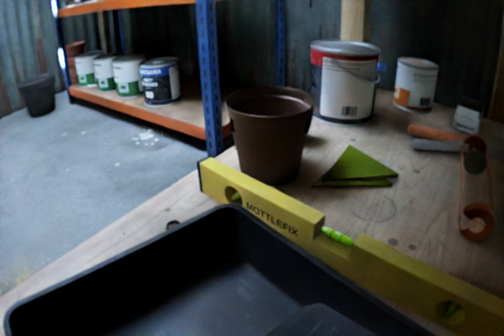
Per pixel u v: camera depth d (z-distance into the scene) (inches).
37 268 25.99
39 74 67.14
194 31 60.04
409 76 28.56
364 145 24.27
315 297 11.77
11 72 60.50
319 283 11.45
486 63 32.98
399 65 29.48
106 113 58.32
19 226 30.96
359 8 33.30
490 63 32.44
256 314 12.35
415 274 11.14
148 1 37.88
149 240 12.62
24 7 57.51
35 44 63.77
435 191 18.91
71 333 10.89
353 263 13.24
